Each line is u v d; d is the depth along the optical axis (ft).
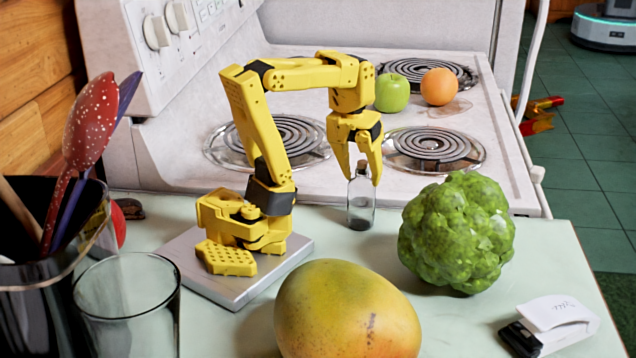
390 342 1.772
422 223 2.275
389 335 1.771
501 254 2.246
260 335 2.192
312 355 1.767
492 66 5.221
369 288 1.847
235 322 2.251
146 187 3.095
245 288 2.329
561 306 2.130
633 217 8.364
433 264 2.262
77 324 1.736
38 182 1.979
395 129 3.687
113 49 2.764
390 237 2.738
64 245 1.631
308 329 1.779
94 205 1.989
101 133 1.524
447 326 2.233
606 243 7.818
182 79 3.239
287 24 5.245
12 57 2.454
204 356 2.102
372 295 1.823
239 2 4.332
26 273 1.574
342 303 1.789
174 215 2.899
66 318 1.696
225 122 3.808
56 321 1.678
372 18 5.133
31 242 2.090
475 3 4.973
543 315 2.081
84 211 2.013
